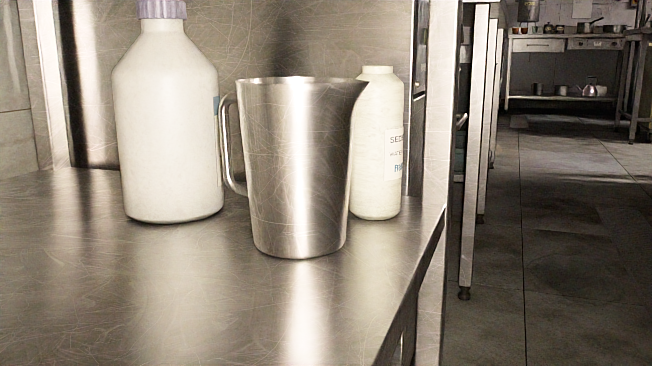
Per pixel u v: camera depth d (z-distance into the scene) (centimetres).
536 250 187.9
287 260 51.5
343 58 74.9
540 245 192.7
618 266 173.6
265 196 50.2
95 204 70.3
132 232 59.6
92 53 88.9
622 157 347.6
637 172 305.3
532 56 625.4
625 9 583.2
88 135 93.2
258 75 79.8
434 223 62.1
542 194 260.0
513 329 135.1
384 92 59.1
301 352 35.8
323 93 46.9
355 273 48.4
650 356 122.5
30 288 45.5
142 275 48.2
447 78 65.1
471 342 129.2
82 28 88.4
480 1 130.2
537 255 183.4
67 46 90.3
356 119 61.0
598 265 174.5
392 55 72.5
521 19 584.2
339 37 74.4
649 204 242.5
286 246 50.9
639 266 173.8
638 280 163.2
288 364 34.5
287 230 50.4
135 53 59.3
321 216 50.5
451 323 138.3
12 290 45.1
